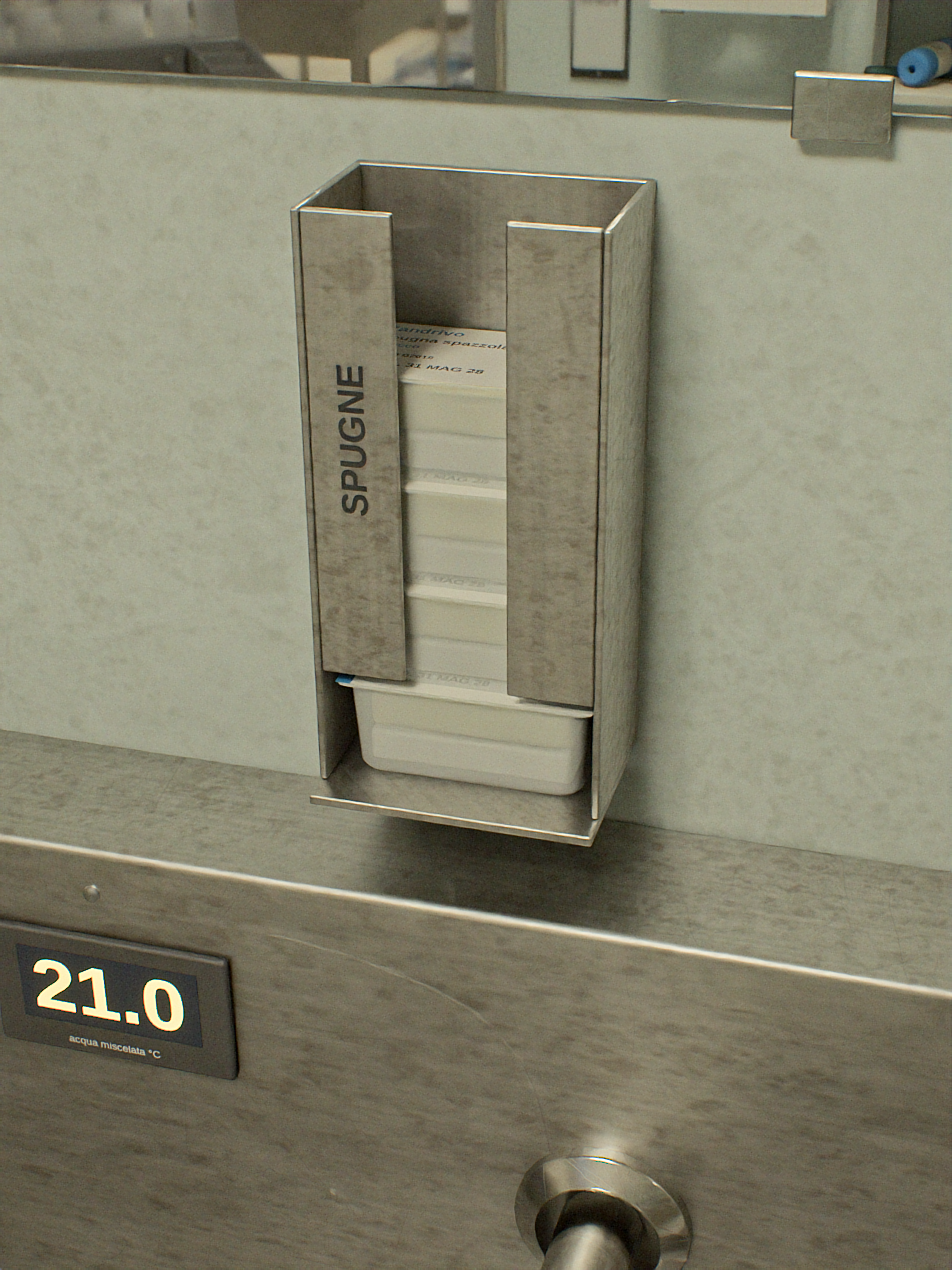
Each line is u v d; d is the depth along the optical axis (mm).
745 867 716
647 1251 741
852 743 705
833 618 685
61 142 687
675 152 627
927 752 698
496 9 615
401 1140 752
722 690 710
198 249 691
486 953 699
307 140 661
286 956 726
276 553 738
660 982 683
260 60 645
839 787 715
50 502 757
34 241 708
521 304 597
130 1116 788
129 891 734
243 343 702
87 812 753
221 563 747
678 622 703
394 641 664
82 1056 780
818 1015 670
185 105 668
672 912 692
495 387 630
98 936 747
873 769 707
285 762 781
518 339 602
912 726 695
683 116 622
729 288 642
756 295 641
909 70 588
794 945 674
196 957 735
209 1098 771
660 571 696
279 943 725
